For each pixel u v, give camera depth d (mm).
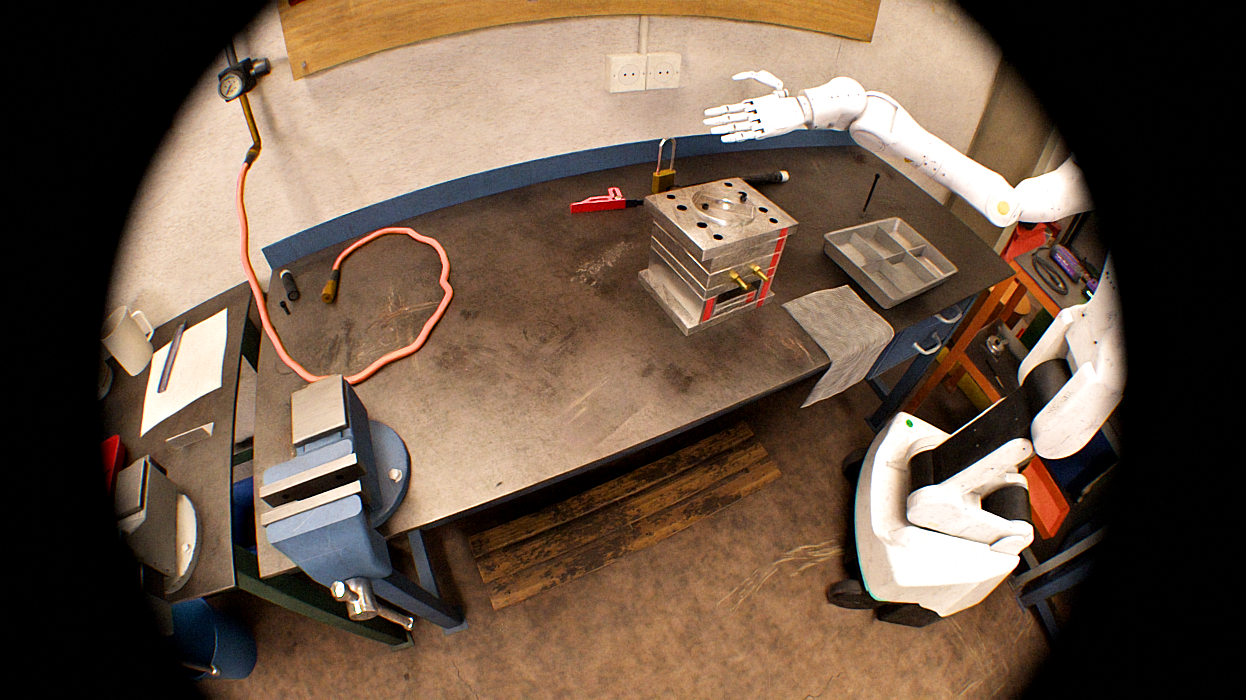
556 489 1470
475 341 707
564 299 767
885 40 984
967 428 890
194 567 444
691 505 1404
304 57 525
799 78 1028
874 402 1714
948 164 627
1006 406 775
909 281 801
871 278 786
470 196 951
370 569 416
